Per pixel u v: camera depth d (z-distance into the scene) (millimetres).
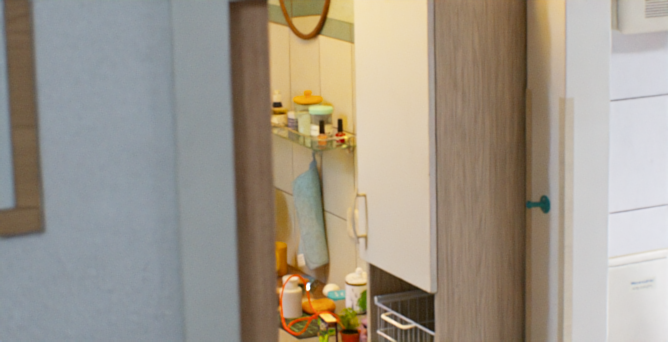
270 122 1687
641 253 3896
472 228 3761
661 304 3943
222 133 1610
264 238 1707
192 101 1591
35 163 1532
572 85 3608
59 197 1565
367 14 3864
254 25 1661
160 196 1608
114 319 1610
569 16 3575
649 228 3896
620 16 3697
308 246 4996
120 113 1576
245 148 1681
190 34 1579
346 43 4764
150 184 1601
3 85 1517
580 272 3704
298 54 5055
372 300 4063
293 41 5076
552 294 3738
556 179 3672
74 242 1579
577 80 3611
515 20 3714
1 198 1535
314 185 4981
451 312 3777
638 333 3929
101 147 1574
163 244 1618
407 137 3761
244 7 1653
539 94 3695
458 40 3662
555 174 3674
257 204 1697
